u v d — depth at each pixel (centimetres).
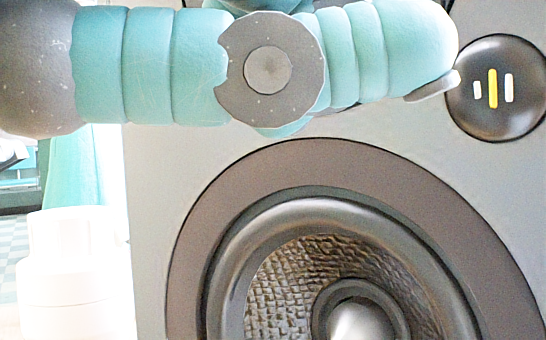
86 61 9.5
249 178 23.7
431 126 19.7
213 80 9.6
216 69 9.6
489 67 18.3
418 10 9.9
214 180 24.8
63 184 223.3
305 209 22.4
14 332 66.7
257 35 9.6
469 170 19.2
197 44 9.6
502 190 18.7
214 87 9.7
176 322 26.4
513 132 18.2
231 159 24.0
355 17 9.9
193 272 25.6
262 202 23.9
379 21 9.9
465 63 18.7
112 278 47.1
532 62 17.7
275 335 25.6
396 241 20.6
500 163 18.7
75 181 221.7
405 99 10.6
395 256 20.8
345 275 24.6
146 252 26.9
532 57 17.8
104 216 48.1
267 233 23.4
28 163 826.0
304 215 22.4
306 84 9.7
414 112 19.9
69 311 45.6
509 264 18.9
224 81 9.7
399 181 20.5
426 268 20.2
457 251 19.7
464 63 18.7
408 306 22.9
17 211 840.9
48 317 45.7
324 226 22.3
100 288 46.4
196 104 9.8
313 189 22.6
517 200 18.5
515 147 18.4
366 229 21.2
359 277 24.3
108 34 9.5
